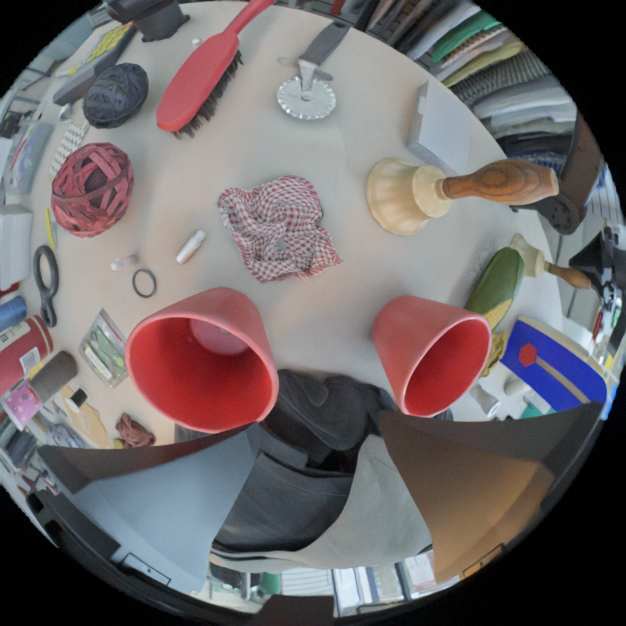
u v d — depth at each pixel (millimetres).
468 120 126
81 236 123
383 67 129
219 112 147
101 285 190
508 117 304
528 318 232
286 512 149
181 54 112
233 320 115
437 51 274
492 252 200
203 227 181
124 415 250
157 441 277
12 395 136
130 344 108
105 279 188
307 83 131
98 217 119
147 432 261
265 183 163
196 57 95
